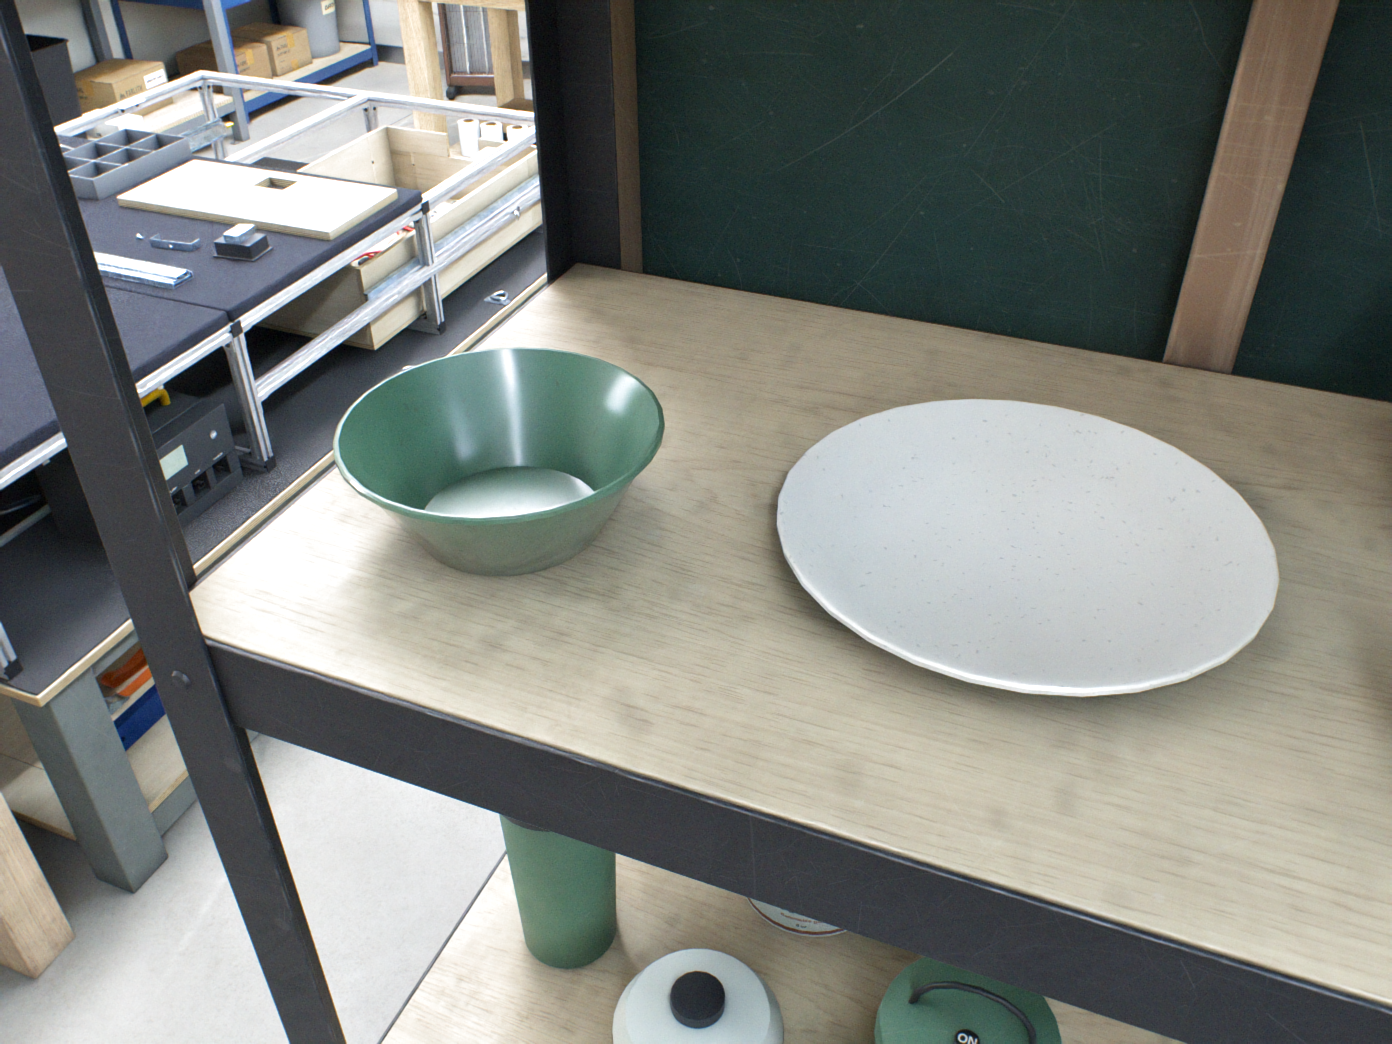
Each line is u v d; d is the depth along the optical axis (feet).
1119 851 1.381
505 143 9.227
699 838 1.496
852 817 1.424
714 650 1.661
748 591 1.765
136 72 16.145
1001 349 2.367
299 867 7.059
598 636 1.686
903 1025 2.179
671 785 1.469
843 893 1.448
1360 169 2.194
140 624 1.697
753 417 2.162
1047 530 1.867
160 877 7.003
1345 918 1.307
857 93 2.469
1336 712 1.560
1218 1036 1.336
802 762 1.494
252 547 1.855
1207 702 1.576
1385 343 2.345
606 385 1.952
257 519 7.033
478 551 1.709
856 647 1.665
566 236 2.664
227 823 1.931
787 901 1.499
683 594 1.760
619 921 2.919
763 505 1.941
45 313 1.398
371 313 8.026
